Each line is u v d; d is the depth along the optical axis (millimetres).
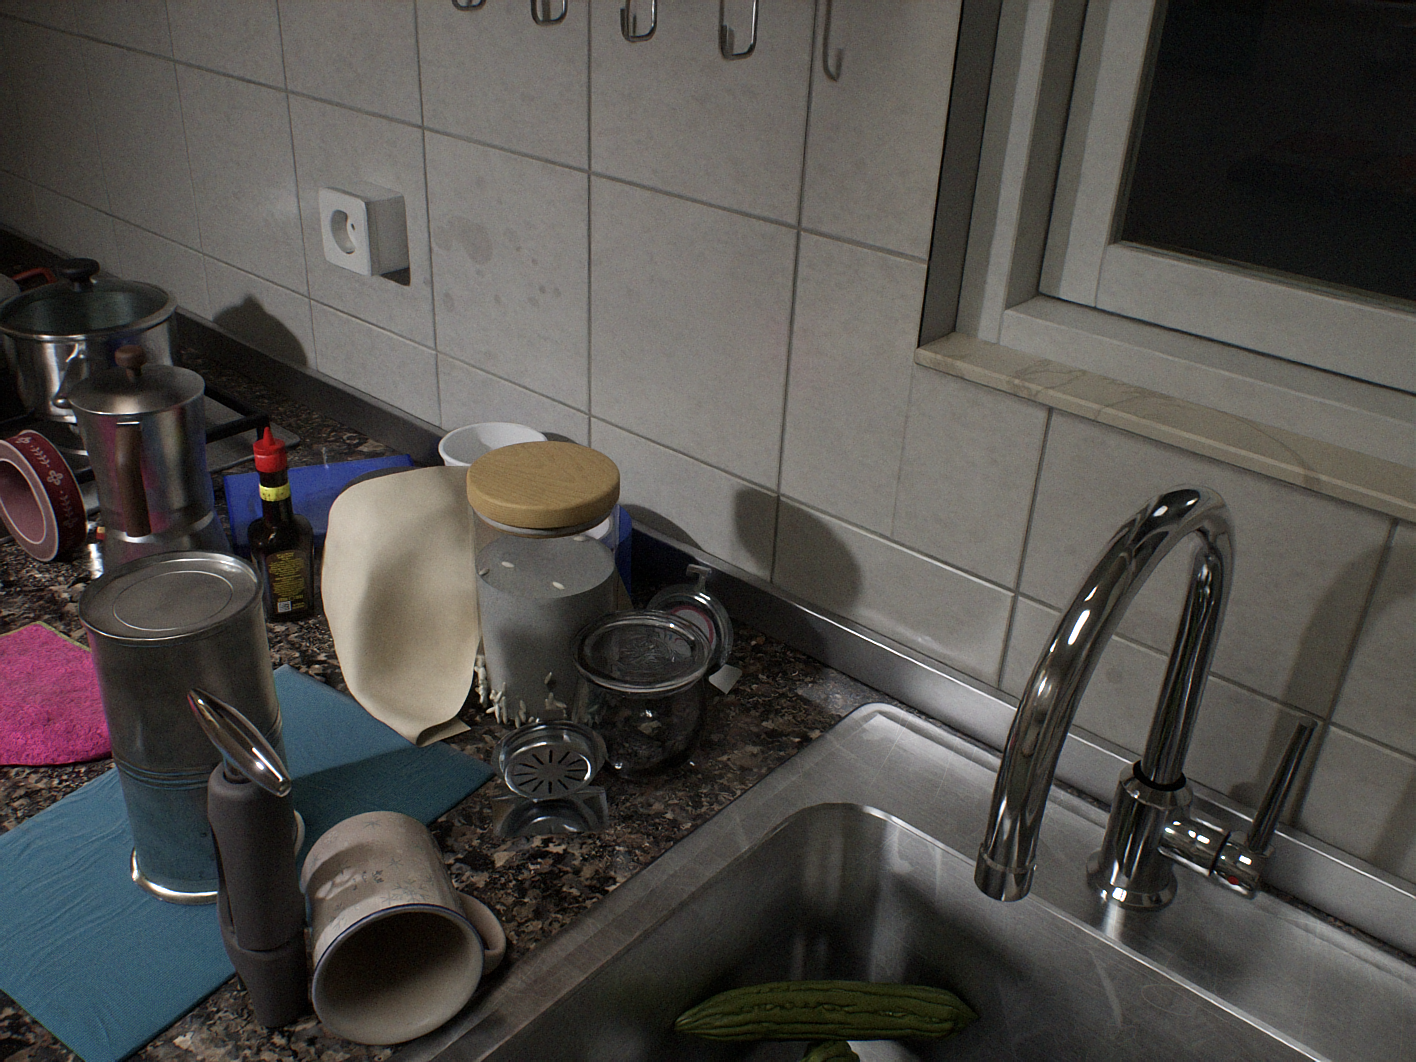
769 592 995
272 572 969
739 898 803
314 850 694
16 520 1070
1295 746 680
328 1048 659
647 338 1011
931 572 904
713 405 989
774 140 867
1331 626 728
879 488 909
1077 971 765
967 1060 844
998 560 863
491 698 886
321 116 1195
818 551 969
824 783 855
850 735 902
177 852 723
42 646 948
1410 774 727
